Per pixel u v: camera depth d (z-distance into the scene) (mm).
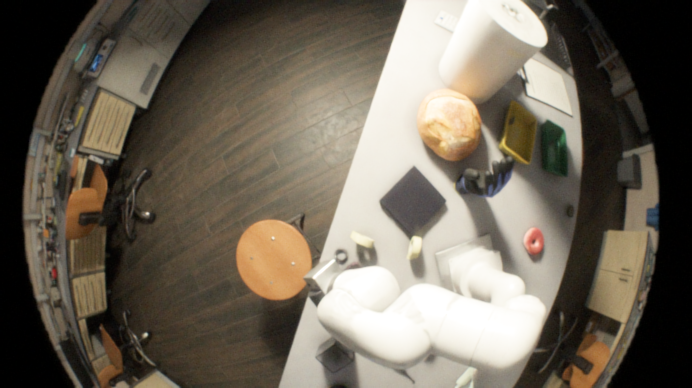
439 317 252
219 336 1568
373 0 1538
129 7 876
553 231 658
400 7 1520
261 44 1595
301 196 1540
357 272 379
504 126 663
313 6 1574
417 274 698
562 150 633
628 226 1111
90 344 1003
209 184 1592
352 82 1533
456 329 231
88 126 922
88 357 916
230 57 1614
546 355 1347
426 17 710
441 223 696
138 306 1646
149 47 1234
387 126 713
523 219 672
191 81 1638
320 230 1527
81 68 660
